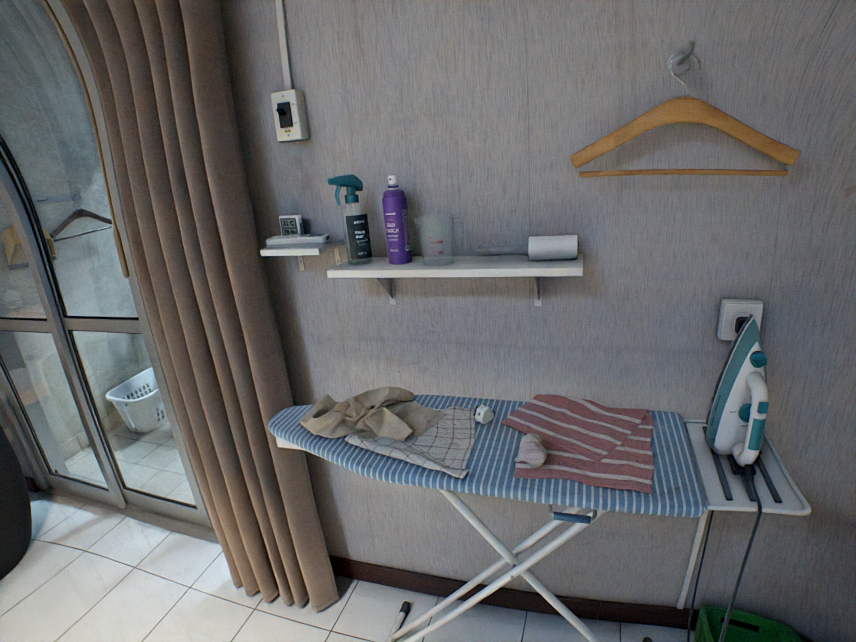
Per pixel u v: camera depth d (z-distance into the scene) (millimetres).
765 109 877
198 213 1115
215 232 1159
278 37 1118
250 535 1499
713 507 775
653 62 911
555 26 943
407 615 1539
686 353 1096
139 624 1522
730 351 889
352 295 1307
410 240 1201
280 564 1529
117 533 1962
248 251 1173
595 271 1095
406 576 1611
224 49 1105
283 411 1212
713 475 861
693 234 1005
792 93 857
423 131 1100
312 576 1501
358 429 1090
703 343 1077
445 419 1108
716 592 1295
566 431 1018
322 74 1121
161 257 1223
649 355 1124
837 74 838
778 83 858
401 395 1183
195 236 1166
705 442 962
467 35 1000
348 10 1050
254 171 1264
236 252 1145
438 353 1291
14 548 1796
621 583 1380
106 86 1087
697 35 869
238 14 1124
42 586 1724
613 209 1038
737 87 879
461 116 1064
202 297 1202
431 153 1112
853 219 898
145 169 1152
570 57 957
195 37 973
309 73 1129
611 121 978
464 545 1503
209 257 1154
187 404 1349
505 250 1048
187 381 1333
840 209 897
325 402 1191
